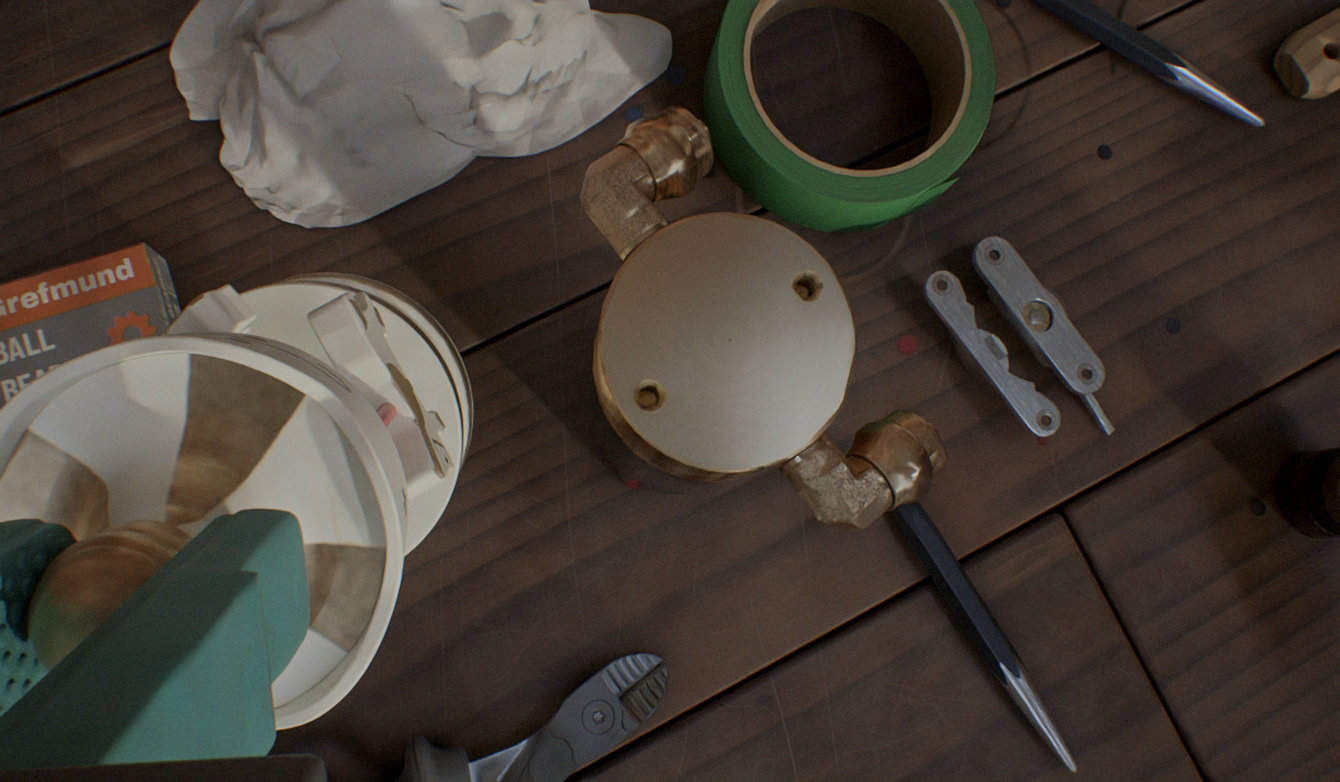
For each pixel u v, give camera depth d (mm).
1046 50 452
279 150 404
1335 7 469
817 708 406
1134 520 429
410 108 403
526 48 413
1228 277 447
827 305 275
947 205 439
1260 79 461
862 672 410
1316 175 457
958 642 415
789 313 273
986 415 428
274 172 410
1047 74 459
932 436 278
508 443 408
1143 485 431
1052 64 452
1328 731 426
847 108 440
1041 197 443
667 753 399
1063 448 430
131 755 119
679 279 272
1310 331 448
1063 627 420
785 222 431
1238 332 444
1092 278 441
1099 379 420
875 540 417
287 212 409
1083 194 445
